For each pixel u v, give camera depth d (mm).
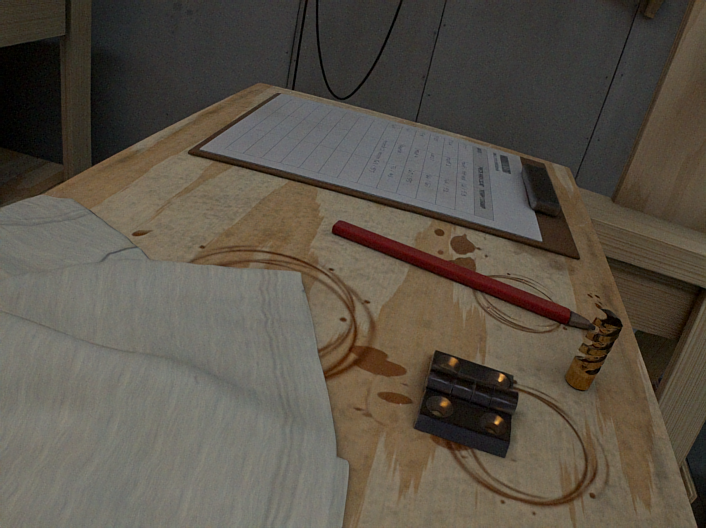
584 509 204
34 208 295
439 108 1600
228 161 418
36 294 223
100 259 271
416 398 242
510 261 376
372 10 1506
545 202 453
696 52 510
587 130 1530
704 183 570
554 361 286
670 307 602
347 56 1584
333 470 194
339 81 1625
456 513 193
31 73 1829
